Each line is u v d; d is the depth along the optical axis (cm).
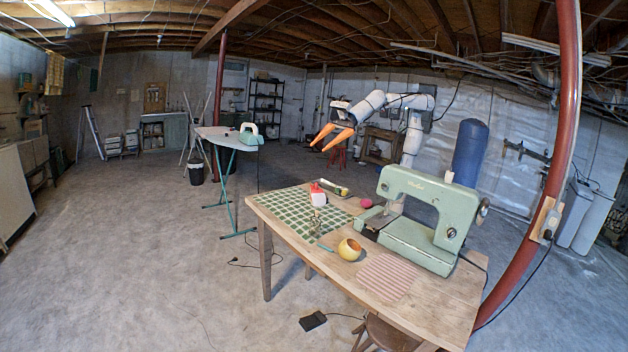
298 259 157.5
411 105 89.3
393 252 64.4
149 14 170.3
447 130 369.5
